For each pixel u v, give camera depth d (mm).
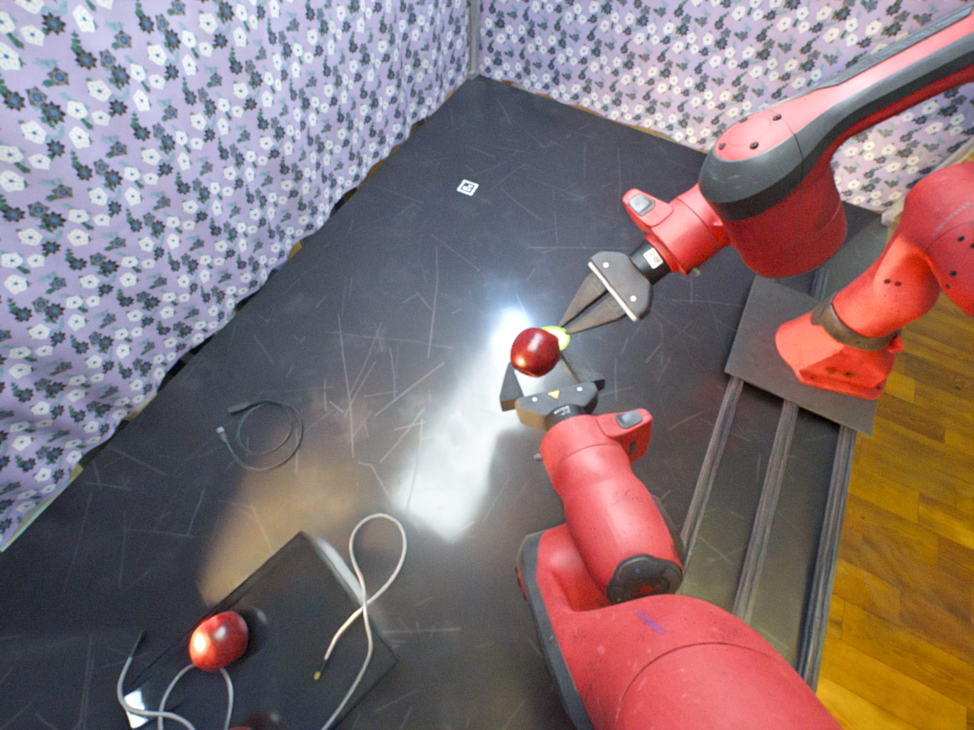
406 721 632
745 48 1000
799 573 731
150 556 726
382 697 644
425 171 1166
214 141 737
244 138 796
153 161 666
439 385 878
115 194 641
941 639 1475
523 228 1078
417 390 873
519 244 1054
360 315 952
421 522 758
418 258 1028
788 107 362
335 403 857
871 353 788
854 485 1709
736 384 873
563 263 1029
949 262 590
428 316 954
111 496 769
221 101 727
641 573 348
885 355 797
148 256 722
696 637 225
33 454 715
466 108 1294
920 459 1762
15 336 610
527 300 978
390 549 737
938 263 607
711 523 766
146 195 687
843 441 821
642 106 1222
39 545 730
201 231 795
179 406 848
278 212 951
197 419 837
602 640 272
